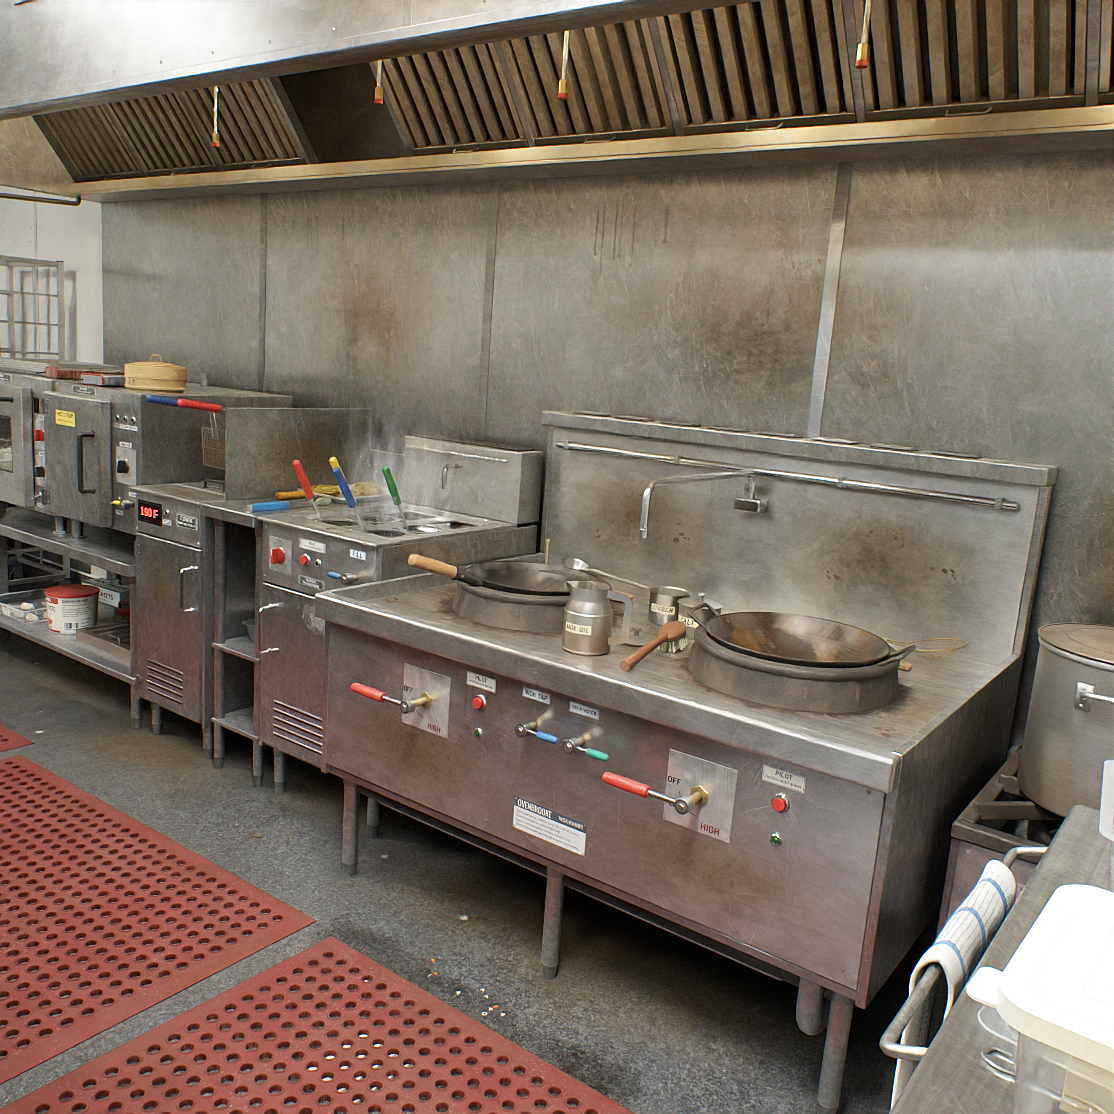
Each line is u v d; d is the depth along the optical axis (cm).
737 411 294.6
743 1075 209.1
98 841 283.4
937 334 259.0
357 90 367.4
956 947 103.0
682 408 305.2
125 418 350.1
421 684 243.4
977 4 222.0
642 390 312.8
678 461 294.5
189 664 336.2
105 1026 208.7
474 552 308.4
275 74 221.7
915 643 262.9
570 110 293.3
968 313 253.9
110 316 482.3
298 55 206.4
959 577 254.4
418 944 246.8
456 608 263.6
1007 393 250.7
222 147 388.8
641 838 210.1
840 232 270.5
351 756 261.9
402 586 280.4
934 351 259.9
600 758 208.1
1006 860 124.0
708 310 296.4
